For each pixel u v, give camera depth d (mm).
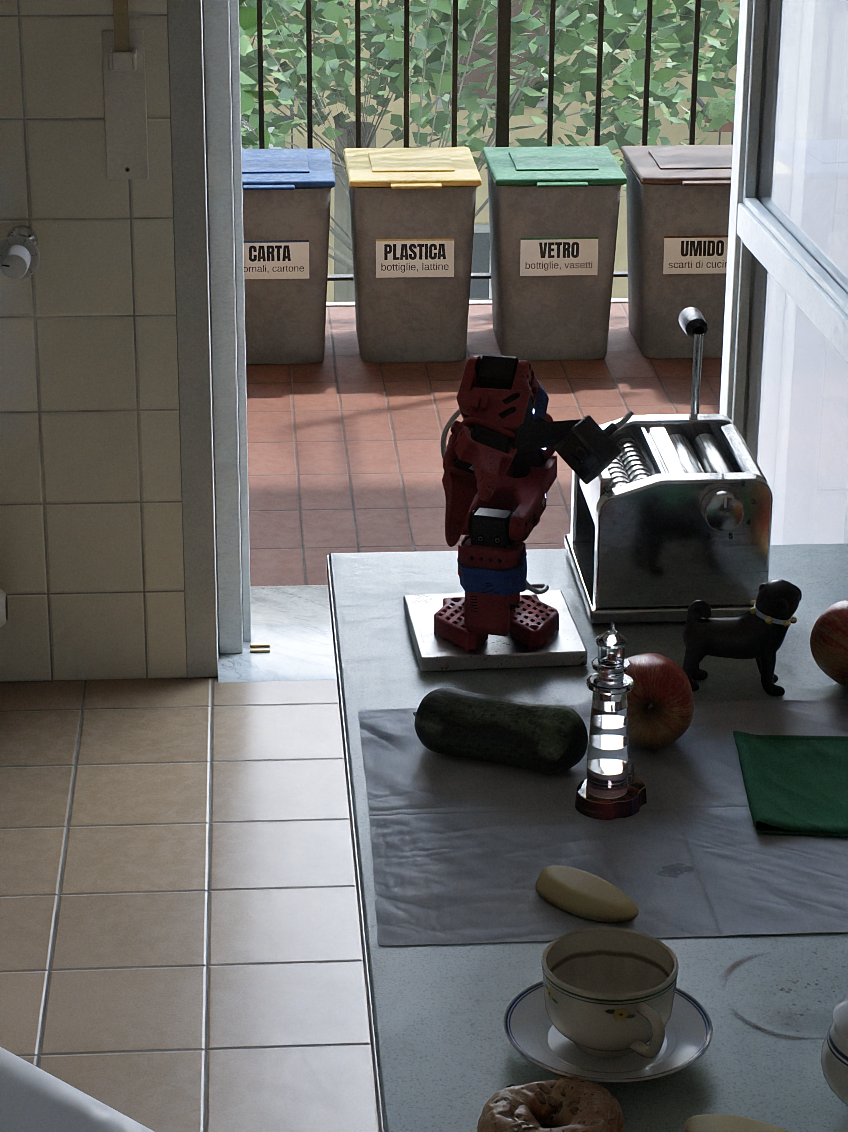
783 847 1976
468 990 1779
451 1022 1741
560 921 1867
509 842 1979
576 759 2073
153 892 3530
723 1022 1743
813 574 2501
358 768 2100
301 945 3399
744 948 1835
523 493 2267
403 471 5132
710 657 2313
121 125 3861
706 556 2362
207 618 4159
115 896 3519
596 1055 1690
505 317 5790
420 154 5845
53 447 4039
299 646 4304
